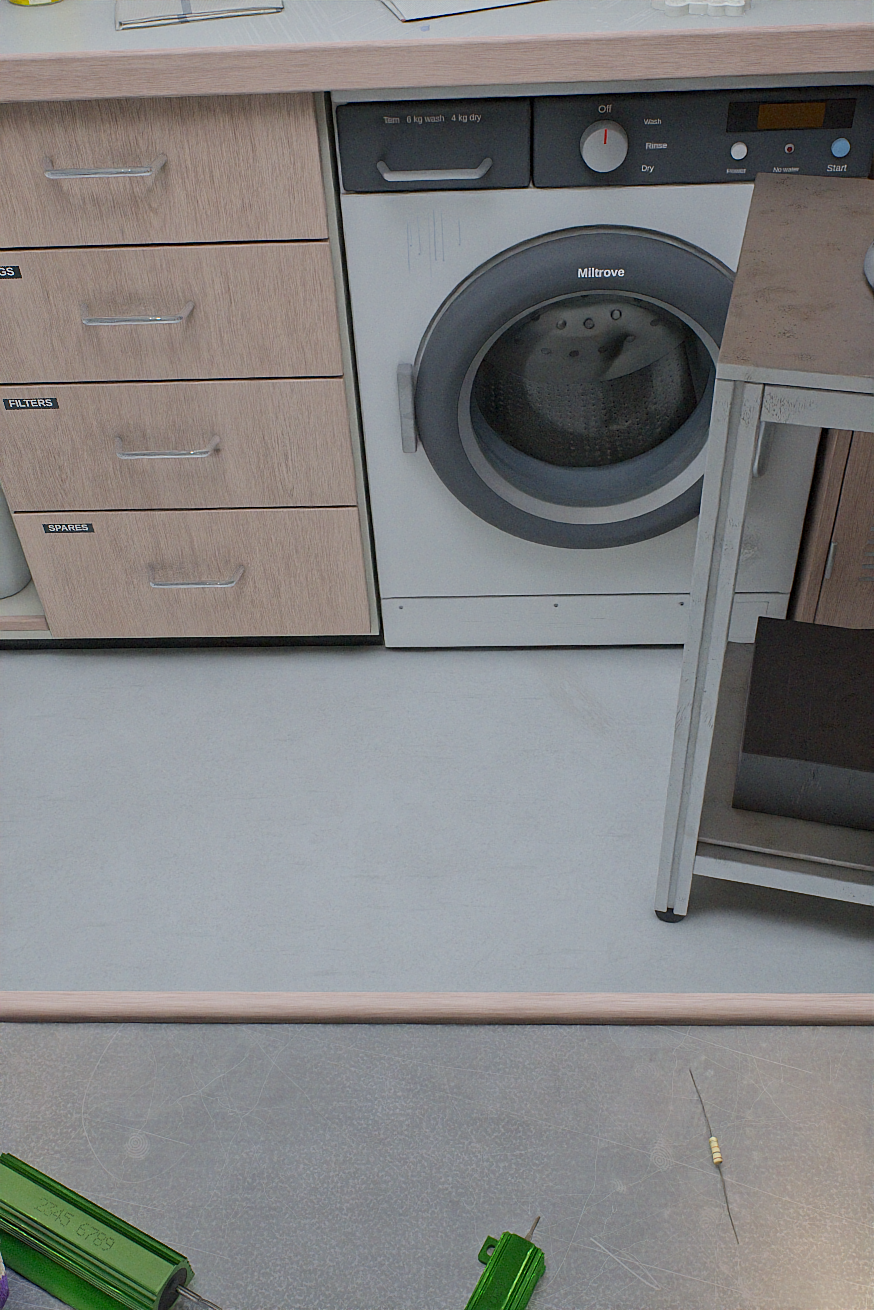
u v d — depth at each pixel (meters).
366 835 1.734
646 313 2.014
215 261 1.520
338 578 1.847
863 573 1.810
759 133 1.419
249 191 1.460
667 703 1.885
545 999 0.512
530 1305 0.436
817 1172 0.464
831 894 1.498
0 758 1.866
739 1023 0.507
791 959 1.566
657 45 1.309
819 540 1.773
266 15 1.417
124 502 1.766
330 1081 0.498
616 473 1.797
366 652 1.993
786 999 0.507
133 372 1.626
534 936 1.606
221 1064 0.506
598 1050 0.503
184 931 1.635
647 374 2.068
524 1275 0.430
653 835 1.712
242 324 1.575
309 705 1.916
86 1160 0.480
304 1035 0.513
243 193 1.462
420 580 1.877
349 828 1.744
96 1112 0.494
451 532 1.815
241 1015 0.516
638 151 1.437
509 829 1.730
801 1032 0.504
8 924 1.655
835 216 1.259
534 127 1.425
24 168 1.450
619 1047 0.503
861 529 1.758
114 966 1.603
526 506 1.737
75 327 1.585
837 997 0.507
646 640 1.946
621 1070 0.496
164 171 1.448
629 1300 0.436
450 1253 0.450
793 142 1.424
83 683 1.972
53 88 1.358
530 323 2.035
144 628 1.925
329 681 1.951
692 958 1.573
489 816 1.748
